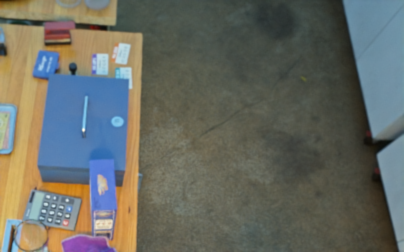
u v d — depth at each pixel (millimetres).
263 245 1845
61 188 1071
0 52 1242
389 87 1839
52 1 1336
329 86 2212
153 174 1975
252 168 2002
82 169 994
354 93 2197
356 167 2018
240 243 1846
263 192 1951
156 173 1978
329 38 2346
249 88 2196
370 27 2009
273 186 1966
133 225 1035
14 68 1224
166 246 1831
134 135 1143
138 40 1281
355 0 2152
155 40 2313
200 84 2199
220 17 2393
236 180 1974
